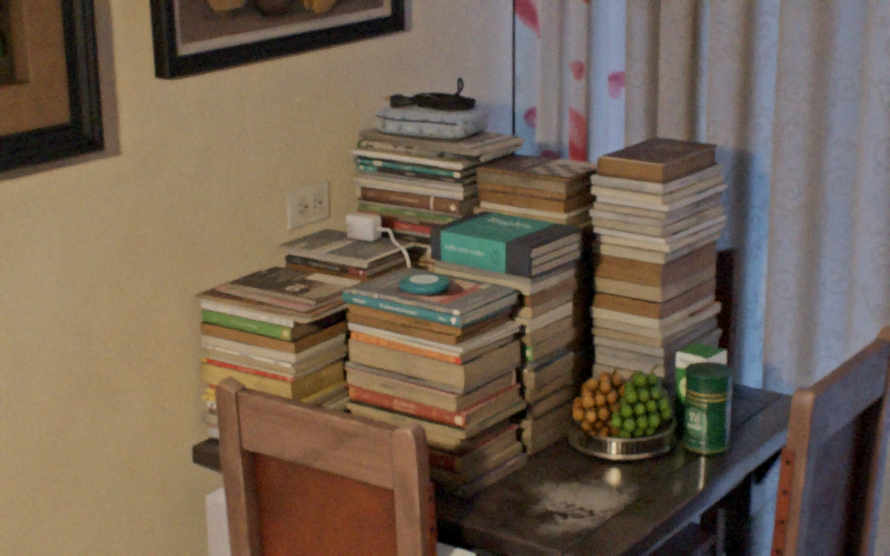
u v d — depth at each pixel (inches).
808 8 114.90
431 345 95.68
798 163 118.04
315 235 111.82
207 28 101.44
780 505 92.06
